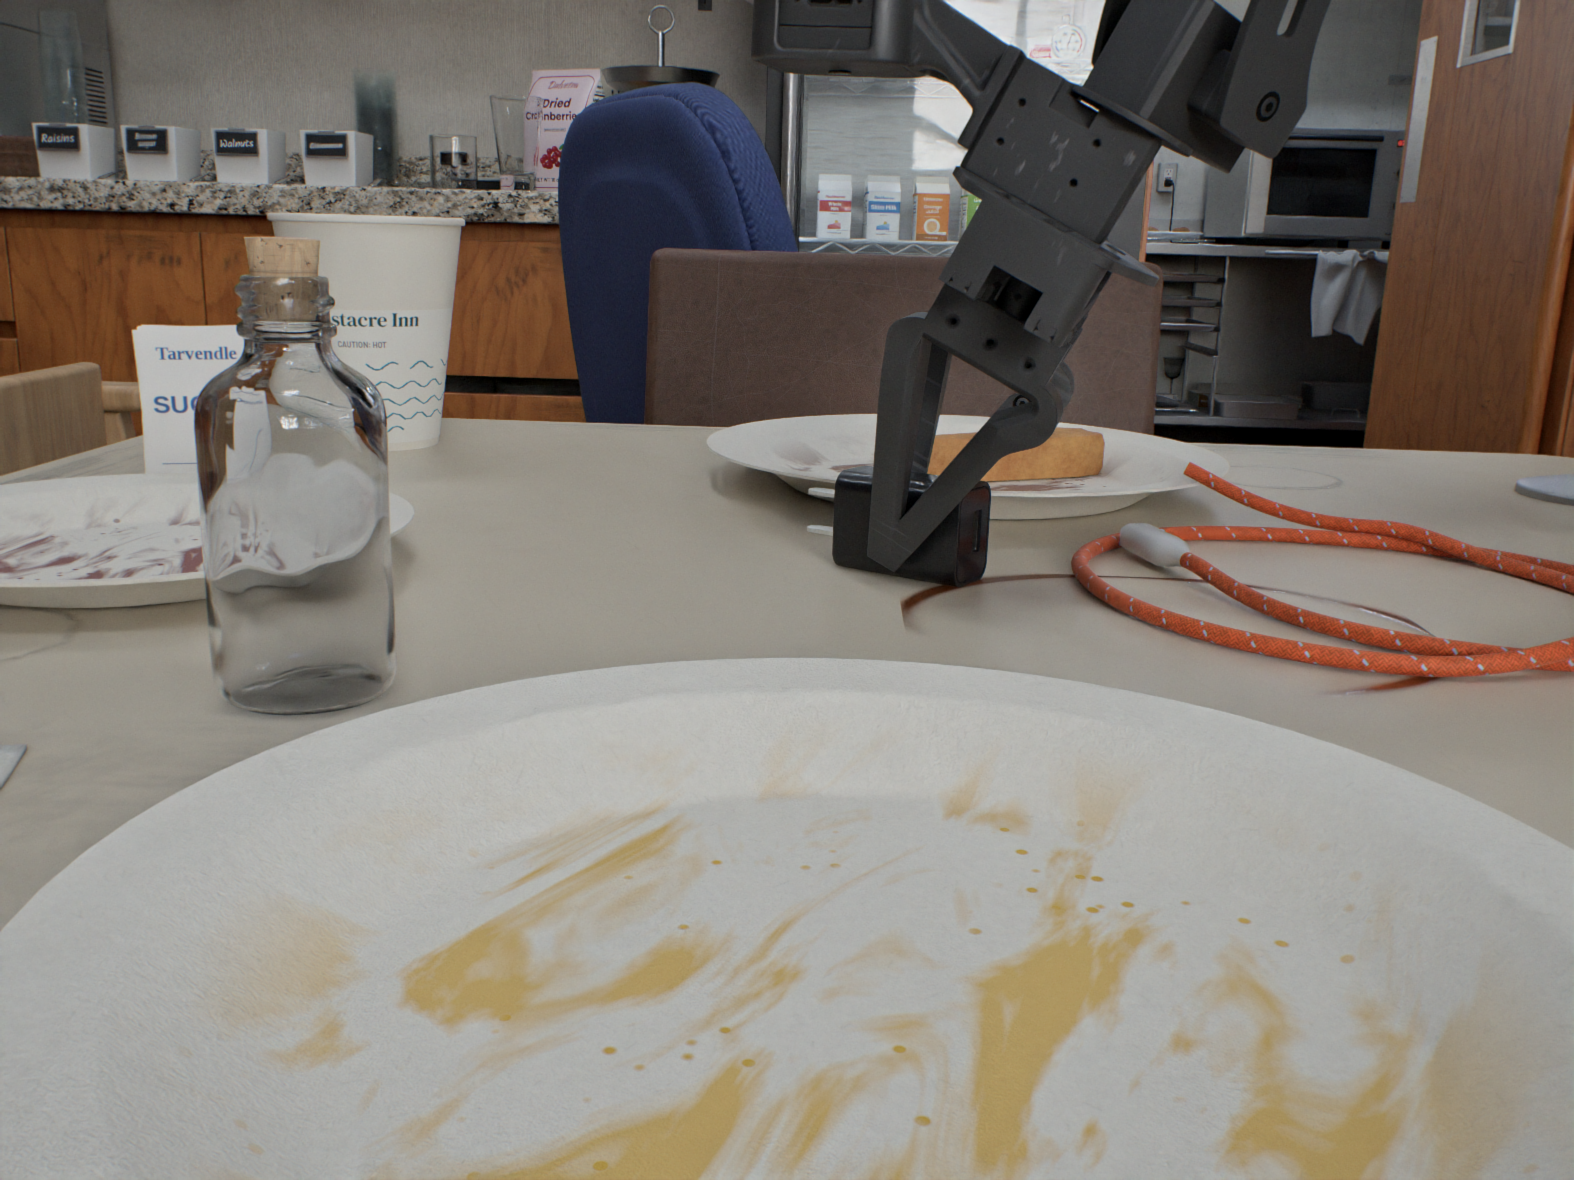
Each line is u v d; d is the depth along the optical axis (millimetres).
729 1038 184
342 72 2858
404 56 2845
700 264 1034
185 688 320
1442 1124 170
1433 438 3422
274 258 288
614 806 255
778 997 195
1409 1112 173
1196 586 443
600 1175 157
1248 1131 168
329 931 204
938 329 385
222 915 192
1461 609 424
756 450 614
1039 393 382
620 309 1401
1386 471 685
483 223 2326
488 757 251
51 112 2577
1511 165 3076
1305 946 213
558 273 2294
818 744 273
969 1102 172
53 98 2582
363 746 243
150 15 2846
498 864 233
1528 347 2971
